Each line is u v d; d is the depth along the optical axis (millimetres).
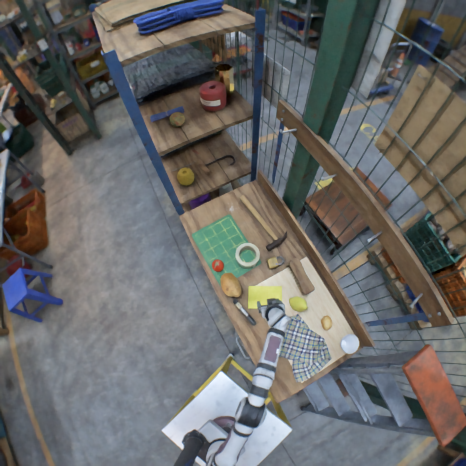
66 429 1410
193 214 1208
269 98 902
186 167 1280
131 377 1623
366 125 2580
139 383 1605
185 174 1170
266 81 851
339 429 1402
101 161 2496
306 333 945
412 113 398
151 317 1814
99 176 2408
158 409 1524
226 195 1244
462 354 1505
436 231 1247
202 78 992
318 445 1364
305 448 1363
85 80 2493
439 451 1180
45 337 1736
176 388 1592
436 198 438
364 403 917
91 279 1951
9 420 1378
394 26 333
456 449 1151
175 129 886
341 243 1717
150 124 909
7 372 1576
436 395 519
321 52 481
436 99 329
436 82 309
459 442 1069
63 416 1457
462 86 3211
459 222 399
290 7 3082
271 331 653
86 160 2525
